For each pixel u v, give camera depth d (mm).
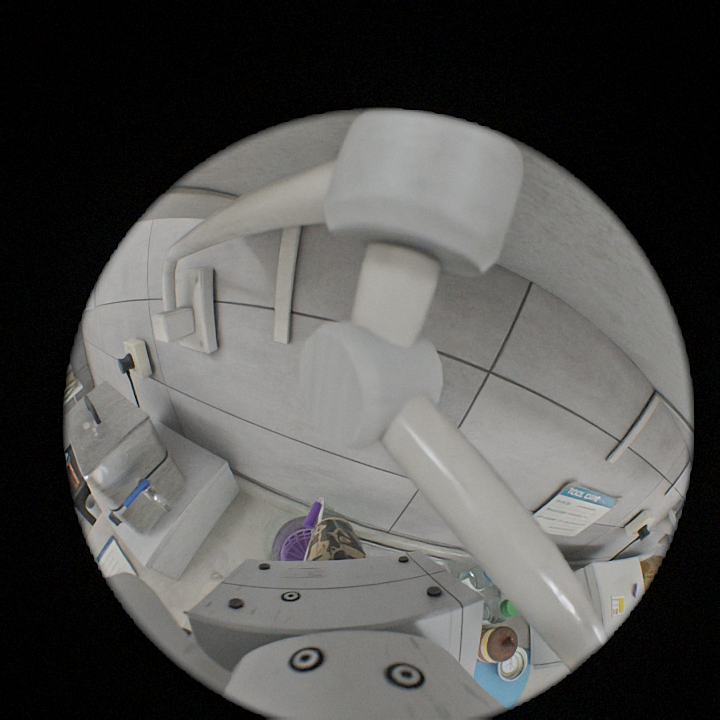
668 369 58
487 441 250
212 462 372
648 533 209
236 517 407
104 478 121
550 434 222
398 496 353
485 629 293
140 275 179
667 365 56
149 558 178
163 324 155
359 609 58
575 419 201
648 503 240
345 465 332
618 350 138
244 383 277
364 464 321
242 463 414
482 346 187
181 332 185
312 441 316
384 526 432
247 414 315
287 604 58
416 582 77
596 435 203
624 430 184
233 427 345
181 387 319
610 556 417
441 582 74
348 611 57
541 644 231
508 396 209
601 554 406
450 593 64
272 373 257
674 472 170
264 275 182
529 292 145
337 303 191
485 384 208
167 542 227
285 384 263
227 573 305
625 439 183
